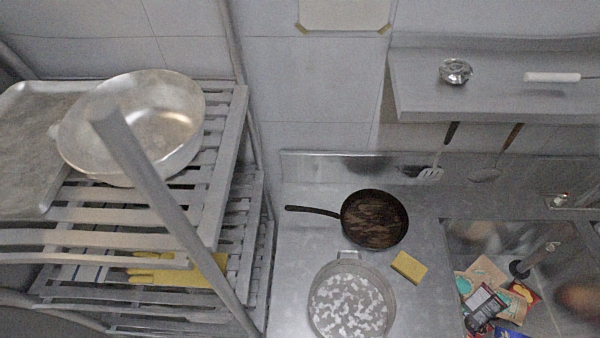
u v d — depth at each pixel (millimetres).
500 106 703
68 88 874
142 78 782
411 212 1231
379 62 888
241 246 1053
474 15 773
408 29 810
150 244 633
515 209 1232
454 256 1438
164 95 810
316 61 892
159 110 827
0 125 801
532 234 1276
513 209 1232
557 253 1258
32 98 861
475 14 771
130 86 784
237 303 860
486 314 1198
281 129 1108
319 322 1005
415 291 1060
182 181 722
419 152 1172
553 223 1201
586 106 701
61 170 694
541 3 743
